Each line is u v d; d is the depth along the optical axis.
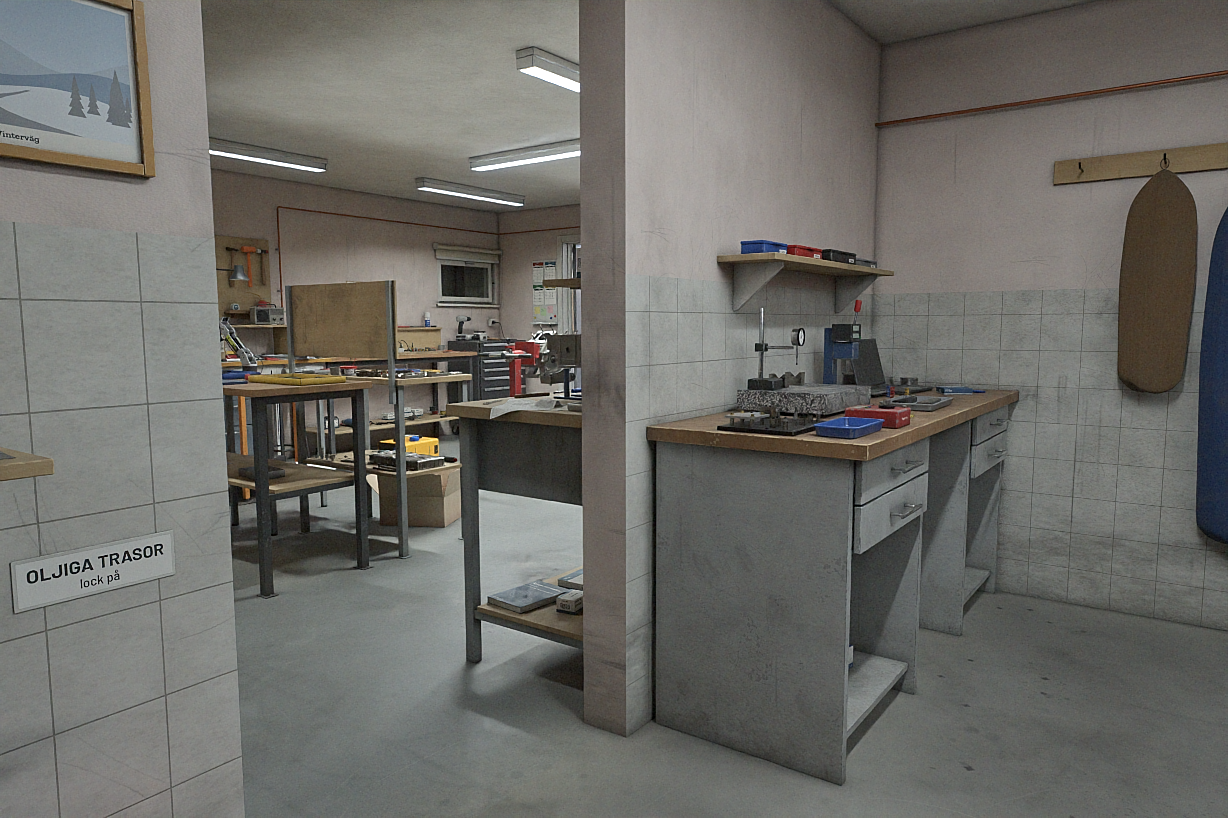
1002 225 3.444
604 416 2.263
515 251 8.980
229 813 1.359
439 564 3.996
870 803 2.000
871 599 2.633
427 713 2.467
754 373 2.839
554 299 8.692
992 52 3.410
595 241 2.229
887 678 2.469
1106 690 2.613
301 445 4.545
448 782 2.096
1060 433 3.384
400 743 2.292
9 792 1.103
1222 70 2.979
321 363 6.569
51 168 1.097
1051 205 3.332
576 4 3.178
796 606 2.103
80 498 1.149
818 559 2.056
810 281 3.186
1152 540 3.230
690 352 2.478
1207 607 3.145
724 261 2.560
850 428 2.015
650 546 2.361
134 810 1.235
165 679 1.260
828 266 2.802
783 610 2.125
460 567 3.946
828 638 2.059
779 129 2.882
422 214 8.227
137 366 1.199
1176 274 3.031
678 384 2.433
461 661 2.846
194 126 1.245
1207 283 3.057
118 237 1.168
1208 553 3.128
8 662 1.092
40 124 1.078
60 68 1.093
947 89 3.524
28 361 1.089
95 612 1.174
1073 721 2.410
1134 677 2.709
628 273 2.190
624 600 2.278
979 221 3.494
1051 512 3.430
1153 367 3.096
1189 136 3.051
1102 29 3.180
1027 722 2.404
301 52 3.732
